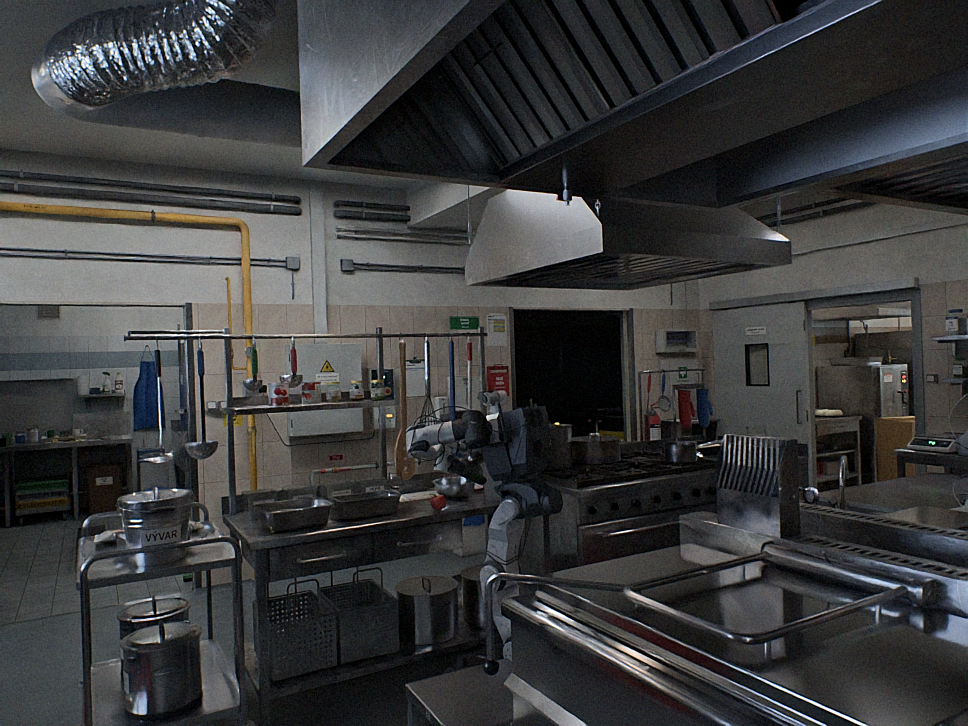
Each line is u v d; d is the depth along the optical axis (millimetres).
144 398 8849
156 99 2945
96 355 8655
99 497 8091
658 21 1366
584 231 3436
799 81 1331
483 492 3975
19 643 4252
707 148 1739
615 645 1700
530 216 3847
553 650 1902
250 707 3338
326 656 3381
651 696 1526
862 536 2269
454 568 5512
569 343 10234
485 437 3059
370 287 5795
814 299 6443
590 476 4018
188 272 5108
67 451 8486
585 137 1651
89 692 2551
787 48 1186
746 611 1712
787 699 1306
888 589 1753
